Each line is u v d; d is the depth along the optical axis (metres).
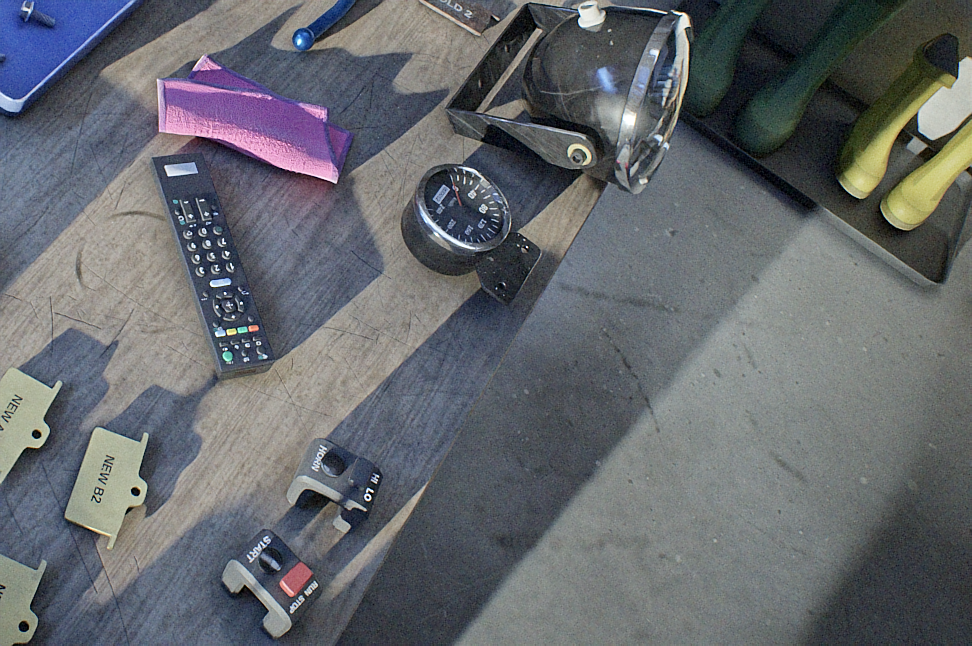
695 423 2.177
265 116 1.174
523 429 2.072
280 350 1.061
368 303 1.111
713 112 2.594
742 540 2.079
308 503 0.995
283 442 1.017
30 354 0.995
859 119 2.639
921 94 2.488
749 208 2.488
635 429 2.135
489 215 1.135
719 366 2.258
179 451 0.988
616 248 2.336
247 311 1.047
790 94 2.548
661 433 2.146
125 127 1.137
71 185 1.088
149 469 0.973
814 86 2.544
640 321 2.261
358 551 0.986
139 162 1.121
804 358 2.324
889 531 2.173
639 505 2.058
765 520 2.113
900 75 2.552
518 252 1.149
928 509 2.222
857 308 2.428
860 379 2.335
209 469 0.987
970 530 2.223
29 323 1.009
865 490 2.205
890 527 2.178
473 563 1.921
